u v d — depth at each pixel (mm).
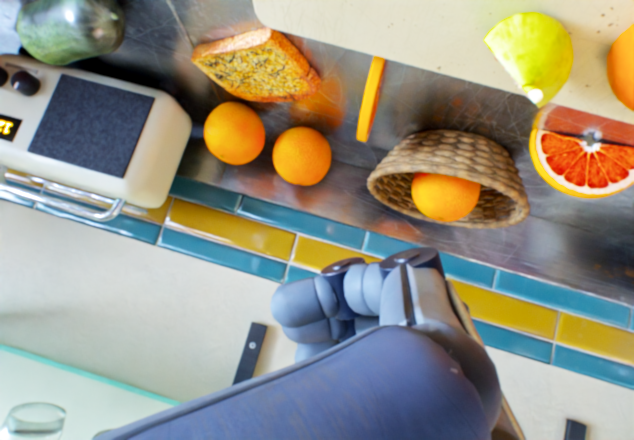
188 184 561
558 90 200
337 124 436
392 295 63
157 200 481
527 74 186
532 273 520
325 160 456
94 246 544
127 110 442
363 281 85
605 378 511
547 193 451
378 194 465
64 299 530
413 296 60
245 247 544
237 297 530
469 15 215
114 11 312
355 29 252
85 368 513
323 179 545
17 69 464
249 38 315
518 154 383
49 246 544
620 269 521
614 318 525
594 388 508
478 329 522
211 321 524
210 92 453
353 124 425
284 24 268
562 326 523
